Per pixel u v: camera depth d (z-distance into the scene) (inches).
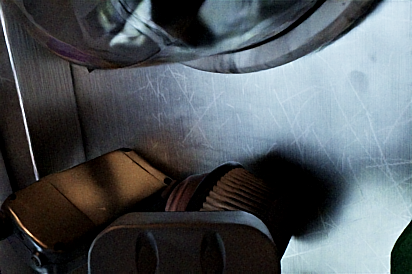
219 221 5.69
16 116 17.05
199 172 14.51
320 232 12.22
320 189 11.86
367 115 10.53
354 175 11.14
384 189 10.75
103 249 5.93
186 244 5.67
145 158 16.02
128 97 15.71
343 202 11.54
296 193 12.37
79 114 17.84
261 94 12.22
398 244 9.50
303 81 11.33
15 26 16.01
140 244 5.86
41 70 16.74
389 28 9.71
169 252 5.72
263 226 5.92
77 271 18.91
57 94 17.21
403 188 10.46
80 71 17.04
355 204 11.34
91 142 17.84
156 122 15.15
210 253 5.68
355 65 10.39
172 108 14.49
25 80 16.50
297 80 11.42
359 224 11.42
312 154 11.73
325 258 12.35
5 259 18.63
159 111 14.91
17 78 16.36
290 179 12.37
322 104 11.17
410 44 9.53
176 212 6.55
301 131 11.75
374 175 10.82
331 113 11.08
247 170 13.24
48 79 16.93
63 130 17.57
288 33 10.54
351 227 11.59
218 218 5.95
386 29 9.75
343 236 11.81
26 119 16.77
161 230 5.73
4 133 18.04
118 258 5.89
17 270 18.96
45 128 17.18
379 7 9.72
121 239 5.86
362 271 11.73
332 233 11.99
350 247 11.76
